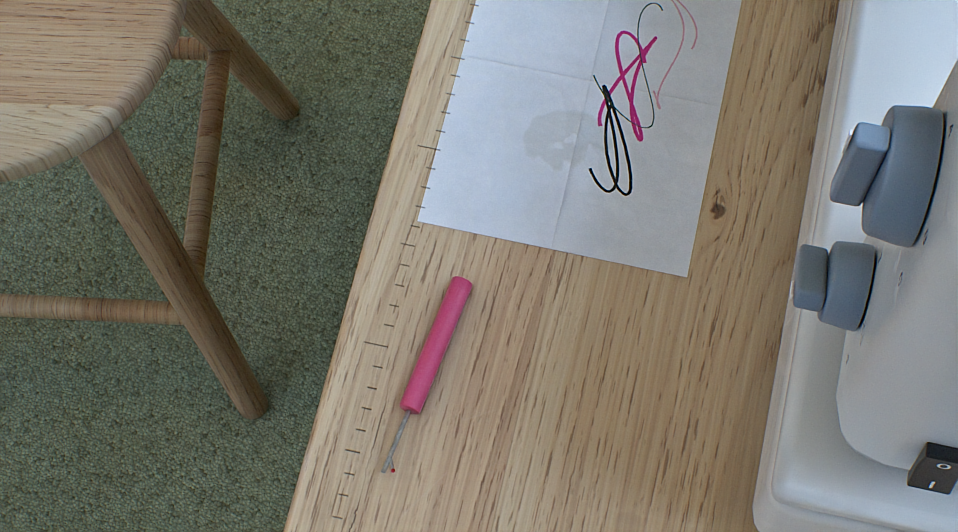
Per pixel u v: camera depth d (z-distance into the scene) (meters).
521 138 0.777
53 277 1.566
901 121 0.505
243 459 1.499
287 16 1.671
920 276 0.503
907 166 0.499
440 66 0.792
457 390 0.731
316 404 1.518
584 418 0.726
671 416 0.726
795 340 0.661
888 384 0.557
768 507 0.660
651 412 0.727
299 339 1.542
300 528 0.708
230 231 1.583
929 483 0.599
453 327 0.735
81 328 1.547
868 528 0.646
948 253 0.473
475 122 0.780
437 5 0.804
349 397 0.730
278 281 1.564
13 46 1.146
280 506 1.483
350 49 1.657
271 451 1.502
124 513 1.481
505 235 0.759
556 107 0.783
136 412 1.516
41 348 1.540
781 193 0.766
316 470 0.718
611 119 0.780
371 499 0.713
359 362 0.736
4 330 1.547
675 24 0.799
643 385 0.732
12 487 1.490
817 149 0.737
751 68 0.791
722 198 0.765
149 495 1.487
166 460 1.499
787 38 0.797
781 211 0.763
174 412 1.516
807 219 0.716
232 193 1.598
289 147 1.616
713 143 0.775
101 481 1.492
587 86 0.787
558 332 0.741
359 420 0.726
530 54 0.794
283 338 1.542
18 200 1.597
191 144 1.618
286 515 1.480
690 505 0.711
